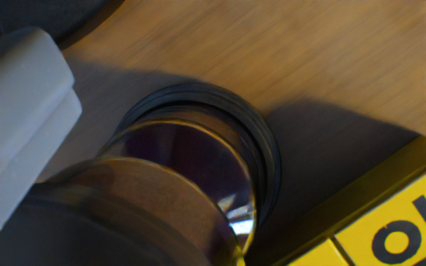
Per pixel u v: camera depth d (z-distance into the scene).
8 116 0.050
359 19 0.155
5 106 0.051
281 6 0.158
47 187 0.062
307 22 0.158
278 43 0.160
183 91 0.156
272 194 0.155
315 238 0.143
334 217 0.146
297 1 0.157
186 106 0.147
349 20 0.156
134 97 0.168
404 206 0.136
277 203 0.168
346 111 0.160
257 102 0.163
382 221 0.137
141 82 0.167
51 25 0.150
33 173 0.052
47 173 0.176
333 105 0.160
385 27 0.155
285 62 0.160
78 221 0.057
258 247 0.166
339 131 0.161
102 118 0.171
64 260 0.058
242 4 0.159
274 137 0.161
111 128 0.171
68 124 0.060
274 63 0.161
